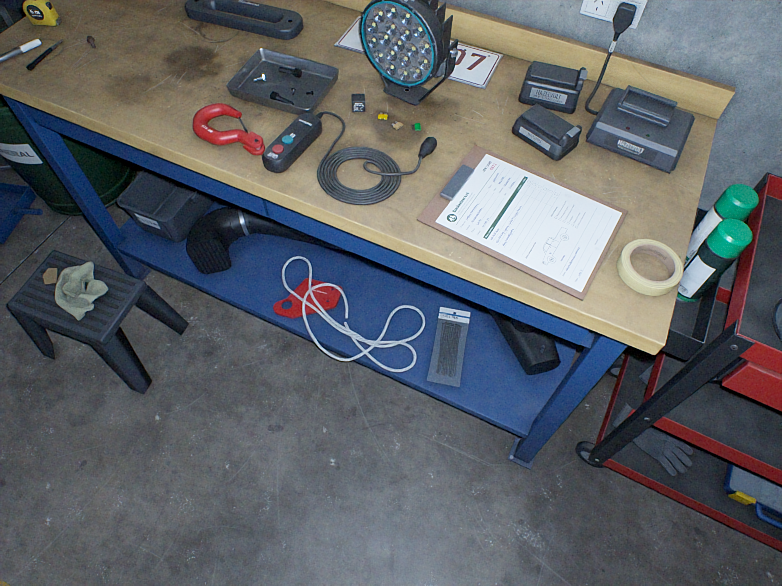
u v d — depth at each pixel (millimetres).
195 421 1704
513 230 974
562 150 1053
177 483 1603
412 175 1047
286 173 1045
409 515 1567
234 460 1642
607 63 1143
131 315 1902
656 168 1067
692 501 1428
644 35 1116
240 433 1687
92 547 1505
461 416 1727
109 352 1567
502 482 1620
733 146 1213
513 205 1005
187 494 1587
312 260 1795
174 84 1182
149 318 1897
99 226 1711
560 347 1639
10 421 1692
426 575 1485
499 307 1070
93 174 2005
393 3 979
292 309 1681
